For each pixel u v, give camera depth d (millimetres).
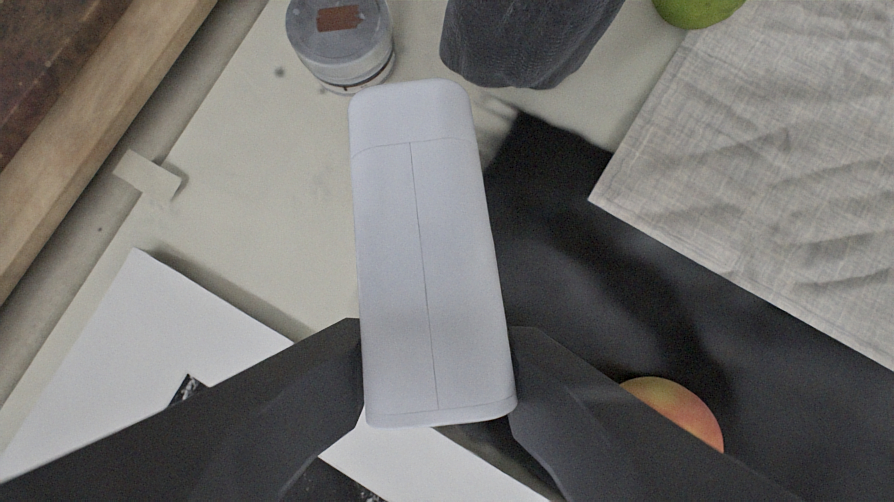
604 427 60
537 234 237
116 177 258
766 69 246
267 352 229
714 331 226
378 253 81
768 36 249
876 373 220
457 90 88
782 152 238
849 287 226
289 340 227
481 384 77
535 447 82
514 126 247
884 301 224
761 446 216
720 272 229
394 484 219
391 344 78
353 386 86
